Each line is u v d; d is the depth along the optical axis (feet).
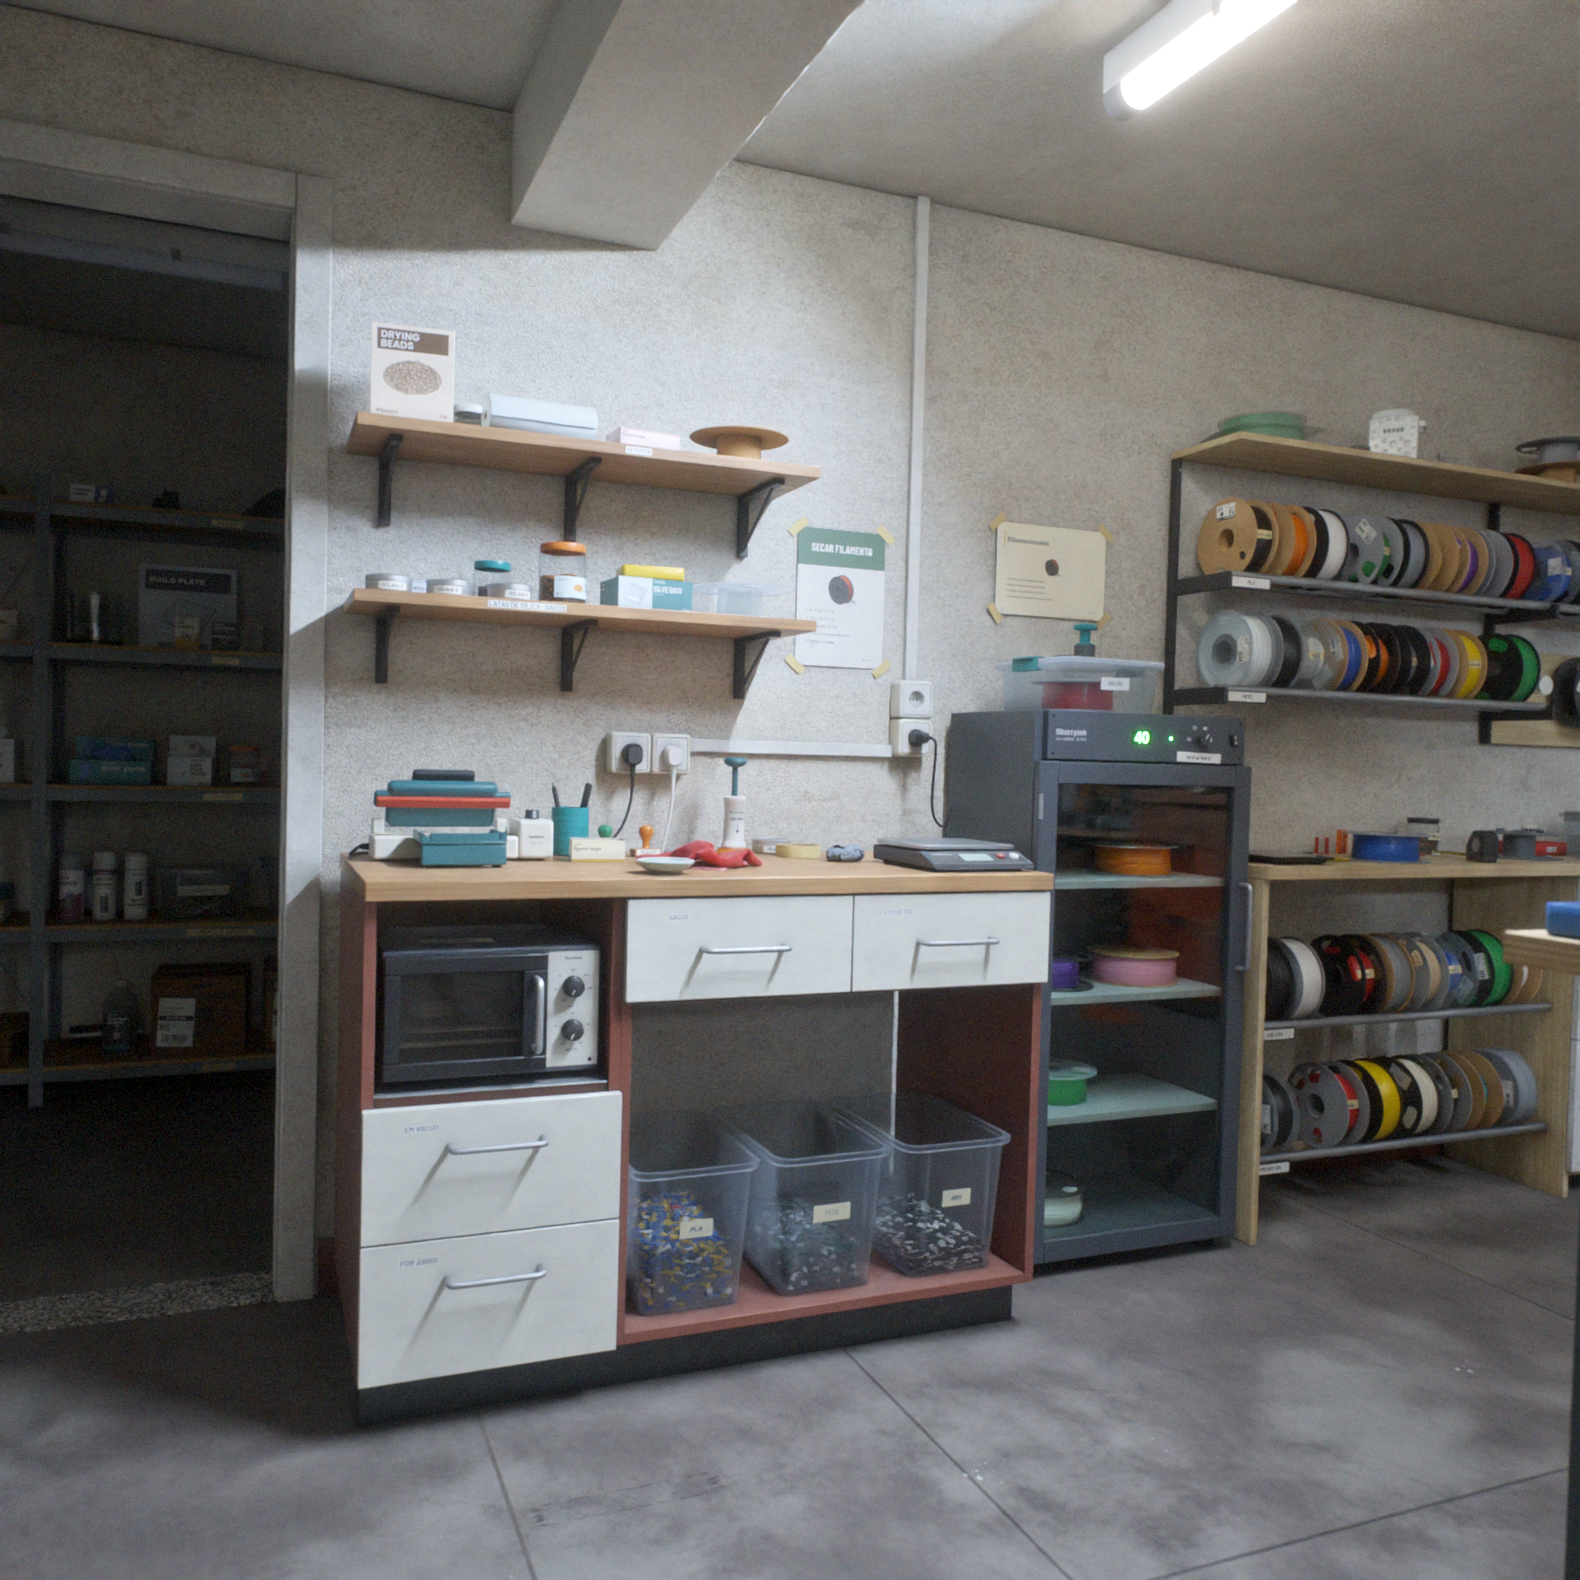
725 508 8.906
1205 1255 9.107
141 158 7.436
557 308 8.420
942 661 9.594
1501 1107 10.358
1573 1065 10.490
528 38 7.424
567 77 6.820
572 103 6.729
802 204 9.048
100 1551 5.456
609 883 6.654
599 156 7.312
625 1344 7.027
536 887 6.510
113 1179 10.088
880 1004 9.491
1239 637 9.891
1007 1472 6.249
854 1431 6.593
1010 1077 7.976
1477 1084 10.330
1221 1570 5.527
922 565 9.503
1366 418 11.092
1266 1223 9.783
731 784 8.990
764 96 6.604
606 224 8.249
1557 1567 5.610
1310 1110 10.094
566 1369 6.906
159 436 13.297
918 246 9.346
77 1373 6.984
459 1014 7.419
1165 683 10.316
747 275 8.911
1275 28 7.128
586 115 6.847
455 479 8.210
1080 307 9.951
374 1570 5.378
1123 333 10.110
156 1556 5.432
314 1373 7.053
